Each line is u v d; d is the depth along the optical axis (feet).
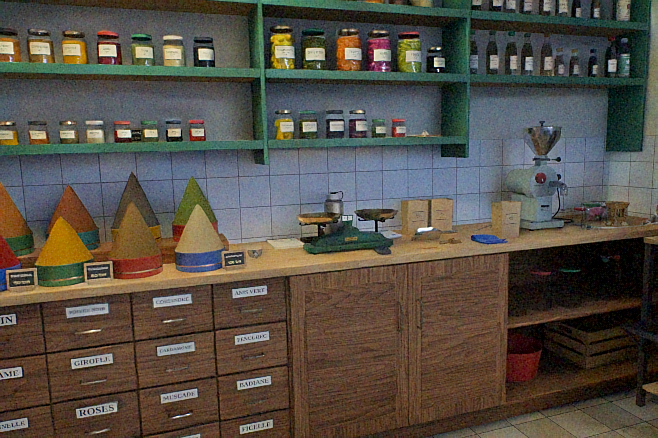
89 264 5.743
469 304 7.292
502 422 7.932
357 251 7.149
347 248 7.131
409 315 7.002
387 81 8.011
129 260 5.870
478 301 7.337
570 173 9.994
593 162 10.151
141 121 6.786
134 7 7.017
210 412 6.302
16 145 6.166
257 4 6.907
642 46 9.288
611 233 8.039
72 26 6.902
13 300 5.379
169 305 5.972
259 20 6.938
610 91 10.004
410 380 7.136
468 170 9.220
